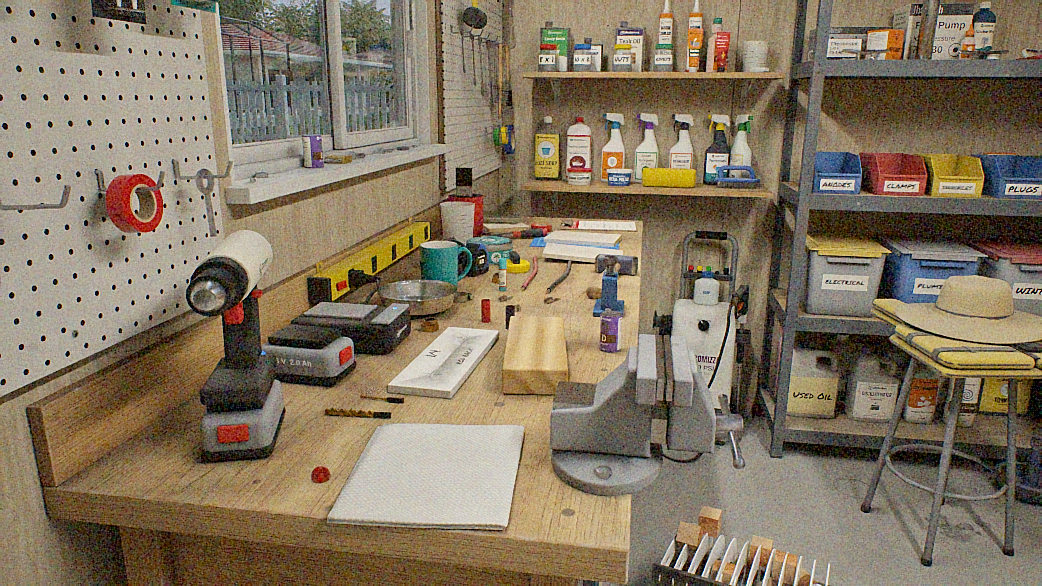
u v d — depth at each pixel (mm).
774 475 2516
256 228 1113
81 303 740
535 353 1009
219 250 759
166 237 867
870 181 2445
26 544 716
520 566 656
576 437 758
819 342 2901
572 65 2784
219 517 700
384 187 1655
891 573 1999
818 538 2156
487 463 761
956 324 1939
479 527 659
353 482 725
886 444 2209
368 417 890
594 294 1417
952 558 2067
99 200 757
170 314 882
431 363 1038
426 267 1442
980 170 2335
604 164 2790
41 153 681
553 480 746
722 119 2686
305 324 1109
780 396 2574
